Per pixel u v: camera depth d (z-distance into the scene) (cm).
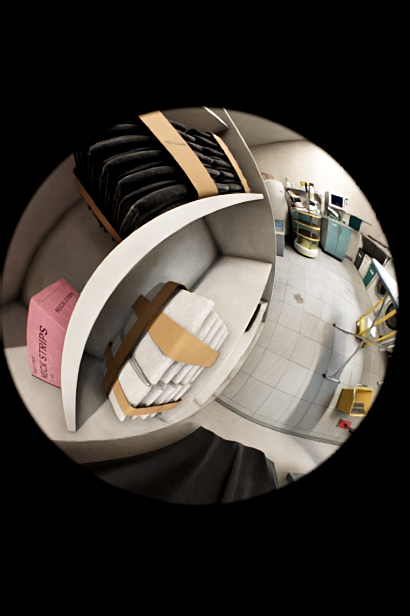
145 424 14.0
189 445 9.6
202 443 11.3
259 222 27.5
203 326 20.2
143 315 22.5
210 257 55.3
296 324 78.2
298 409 25.8
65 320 5.4
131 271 30.1
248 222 30.8
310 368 45.1
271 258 38.1
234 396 70.0
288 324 83.5
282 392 49.9
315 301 73.0
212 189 7.6
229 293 41.1
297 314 82.3
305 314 76.1
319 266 83.6
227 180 9.8
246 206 24.4
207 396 47.0
